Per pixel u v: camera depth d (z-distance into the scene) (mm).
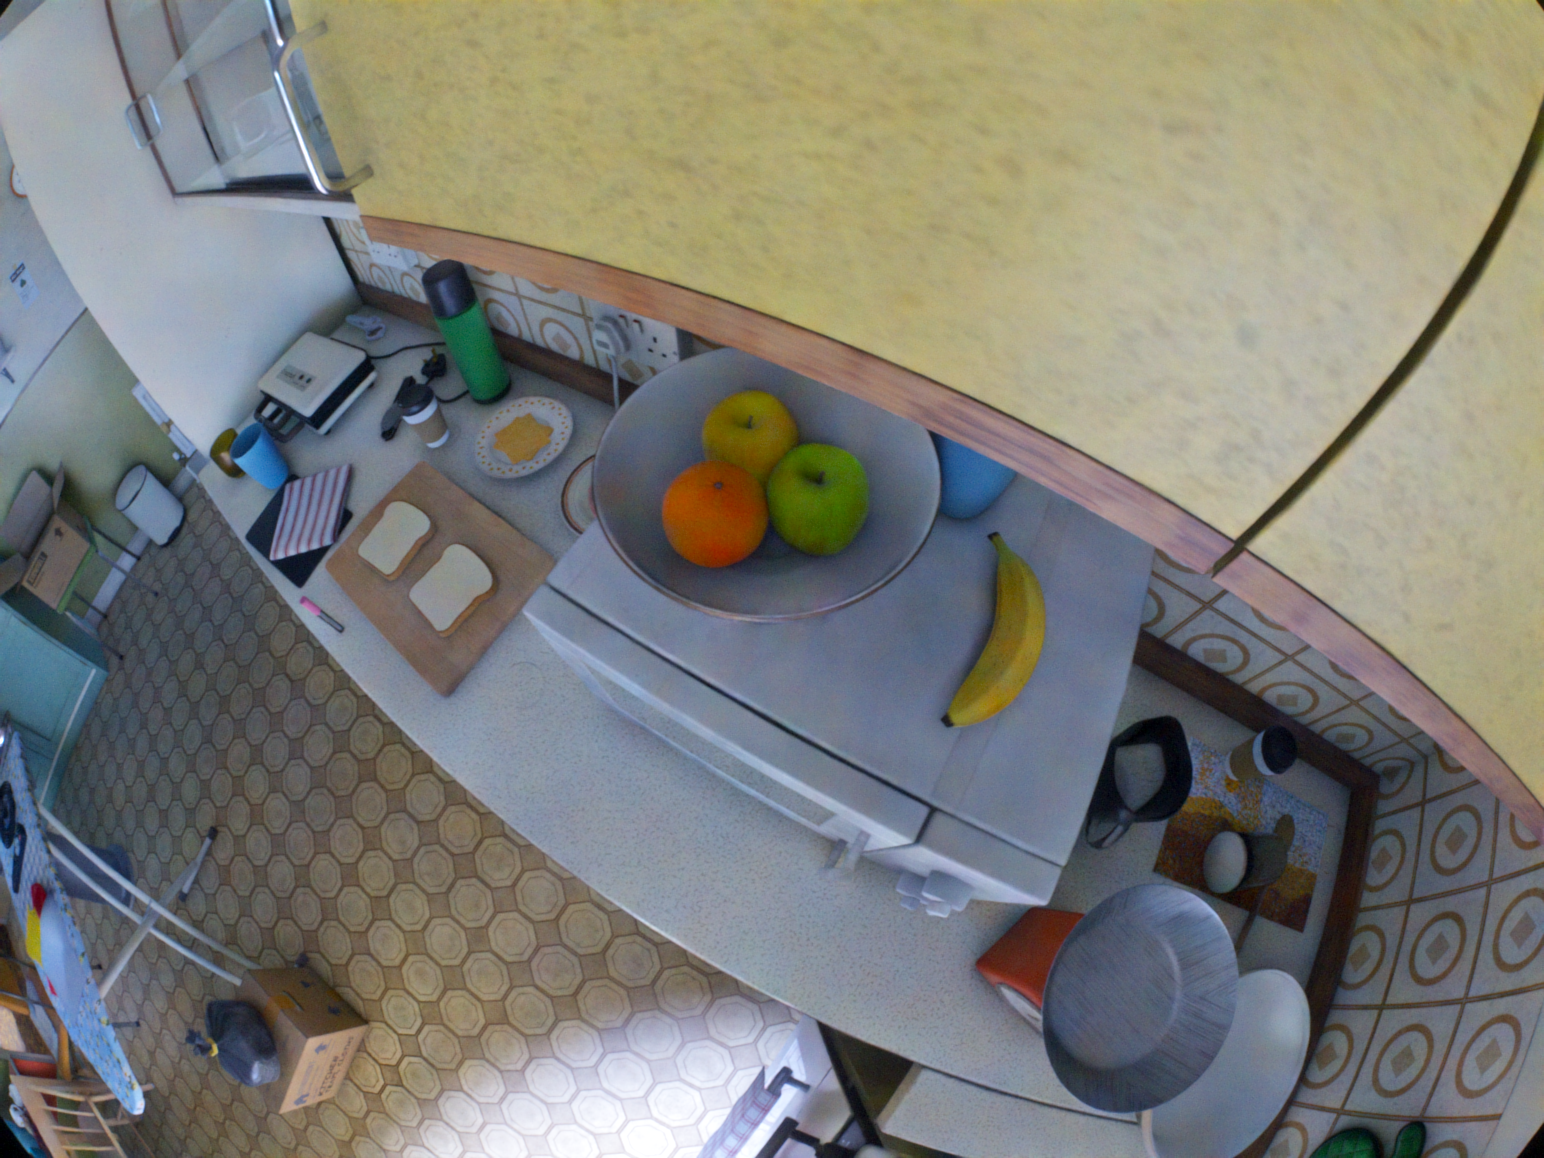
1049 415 171
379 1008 1079
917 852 387
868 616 444
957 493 447
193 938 1026
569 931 1267
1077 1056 342
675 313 222
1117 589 459
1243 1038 405
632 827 607
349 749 1455
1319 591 147
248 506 812
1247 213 87
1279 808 591
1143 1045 338
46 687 1063
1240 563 162
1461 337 62
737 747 397
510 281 790
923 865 429
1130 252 115
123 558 1659
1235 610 547
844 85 117
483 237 237
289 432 845
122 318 537
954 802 376
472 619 702
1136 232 110
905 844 403
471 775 624
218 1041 591
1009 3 80
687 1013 1178
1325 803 586
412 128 191
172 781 1294
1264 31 51
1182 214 99
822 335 195
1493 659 96
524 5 122
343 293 1038
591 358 855
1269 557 153
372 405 924
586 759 643
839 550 427
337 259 973
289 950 1108
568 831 600
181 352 709
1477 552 87
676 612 443
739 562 443
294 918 1165
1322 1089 282
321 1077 825
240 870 1200
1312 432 114
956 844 363
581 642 431
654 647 429
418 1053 1030
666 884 577
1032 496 504
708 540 385
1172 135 85
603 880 575
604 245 210
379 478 839
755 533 397
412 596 700
